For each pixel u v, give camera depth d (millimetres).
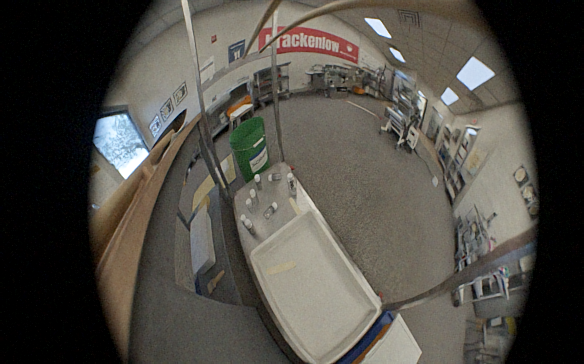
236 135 829
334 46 1887
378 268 718
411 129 1285
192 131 272
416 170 1343
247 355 167
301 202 731
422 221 894
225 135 1654
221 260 499
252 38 88
